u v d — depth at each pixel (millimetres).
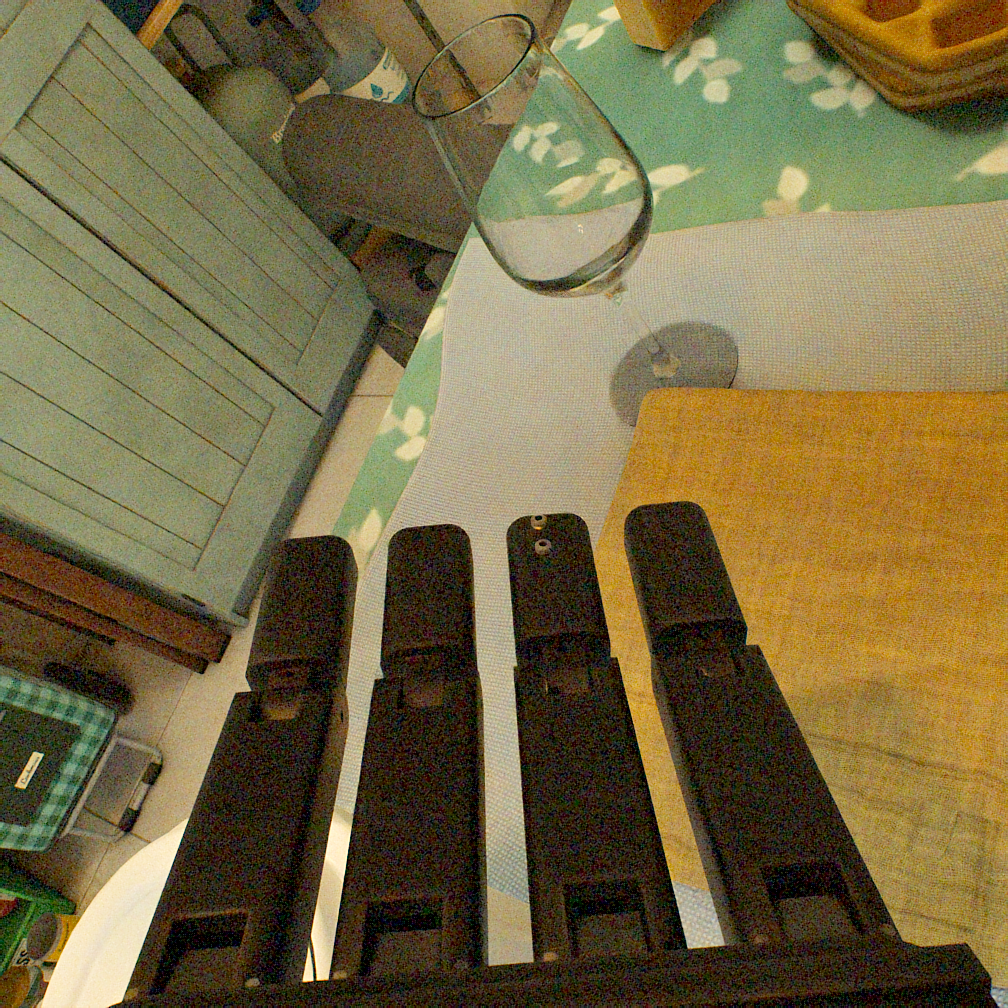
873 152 357
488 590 347
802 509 293
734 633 129
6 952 1645
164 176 1509
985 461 270
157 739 1737
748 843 92
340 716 127
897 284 321
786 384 324
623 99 457
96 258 1421
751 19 435
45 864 1728
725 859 92
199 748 1668
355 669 362
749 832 94
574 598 132
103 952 183
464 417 401
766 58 416
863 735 251
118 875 187
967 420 276
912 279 319
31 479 1375
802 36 411
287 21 2258
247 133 1819
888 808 240
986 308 299
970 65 318
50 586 1465
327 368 1835
